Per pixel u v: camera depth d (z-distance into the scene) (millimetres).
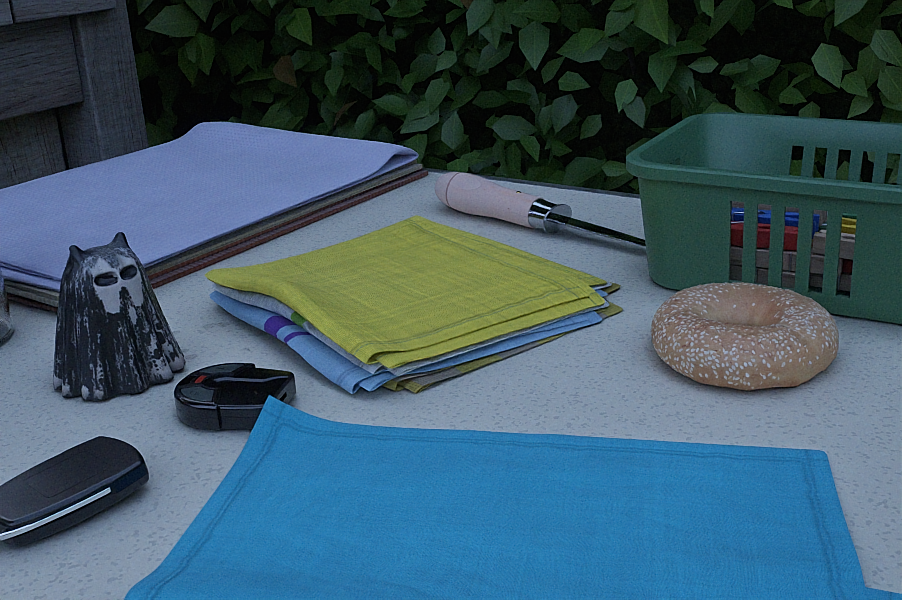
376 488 406
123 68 1034
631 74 1207
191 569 360
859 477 402
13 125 1010
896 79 861
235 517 392
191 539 380
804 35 1041
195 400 457
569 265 636
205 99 1678
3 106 946
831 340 478
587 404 467
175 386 504
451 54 1240
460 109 1314
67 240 664
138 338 497
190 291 624
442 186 739
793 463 411
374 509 392
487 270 584
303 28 1342
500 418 459
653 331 503
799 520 375
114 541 384
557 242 677
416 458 428
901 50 850
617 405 465
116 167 833
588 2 1235
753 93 955
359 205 776
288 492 406
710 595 336
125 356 492
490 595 338
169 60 1665
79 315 485
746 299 511
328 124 1401
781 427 440
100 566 370
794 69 998
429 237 641
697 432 440
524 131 1199
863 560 354
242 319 562
